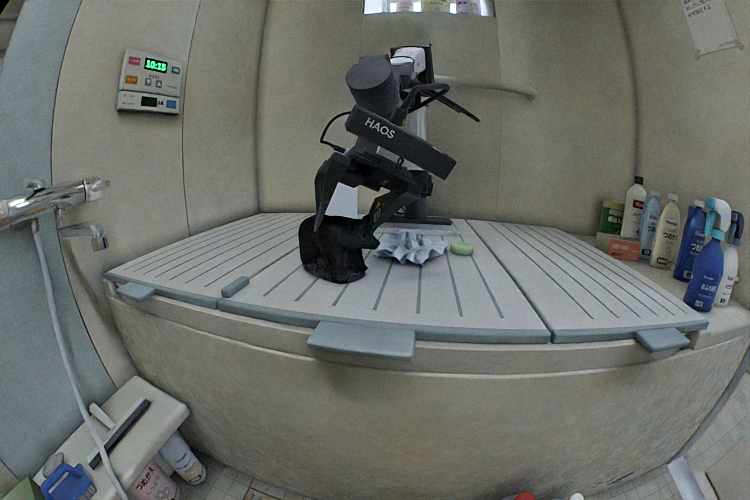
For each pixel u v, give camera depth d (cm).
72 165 22.4
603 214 73.0
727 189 25.2
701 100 26.2
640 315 24.1
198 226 65.8
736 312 19.0
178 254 45.5
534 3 55.2
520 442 27.8
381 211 34.8
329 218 34.9
